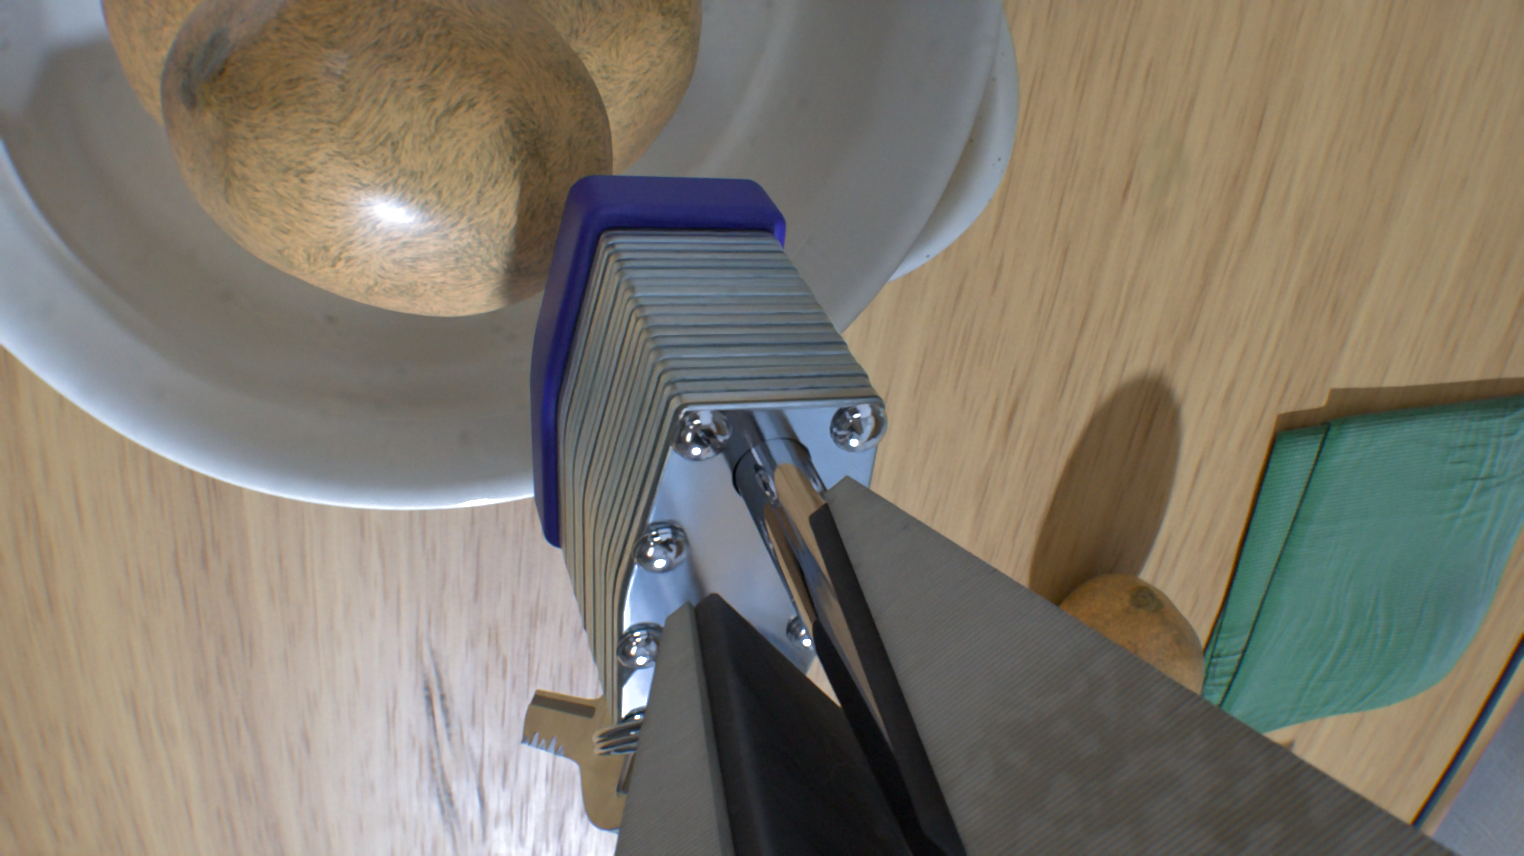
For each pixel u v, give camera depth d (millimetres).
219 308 181
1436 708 434
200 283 181
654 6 155
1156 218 269
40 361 155
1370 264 299
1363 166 281
